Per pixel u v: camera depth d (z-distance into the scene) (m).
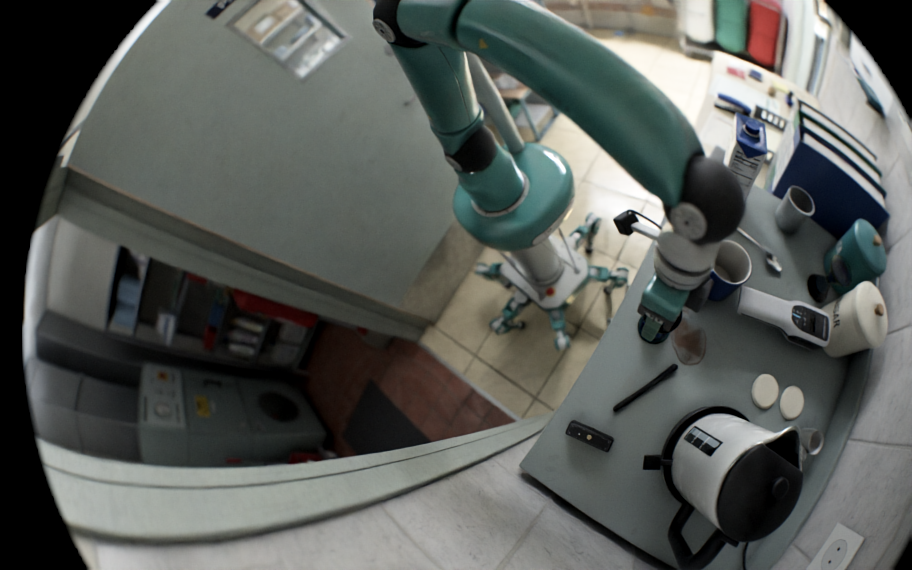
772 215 0.371
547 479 0.473
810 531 0.166
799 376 0.309
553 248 1.034
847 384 0.233
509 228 0.699
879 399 0.132
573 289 1.163
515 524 0.348
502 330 1.318
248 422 1.385
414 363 1.767
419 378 1.727
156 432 0.724
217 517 0.108
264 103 0.486
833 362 0.270
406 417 1.706
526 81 0.181
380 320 1.454
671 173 0.163
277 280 0.893
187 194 0.447
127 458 0.563
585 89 0.155
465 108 0.395
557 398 1.366
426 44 0.246
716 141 0.580
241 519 0.124
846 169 0.174
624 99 0.146
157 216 0.405
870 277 0.173
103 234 0.226
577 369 1.356
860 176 0.151
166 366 1.076
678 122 0.144
